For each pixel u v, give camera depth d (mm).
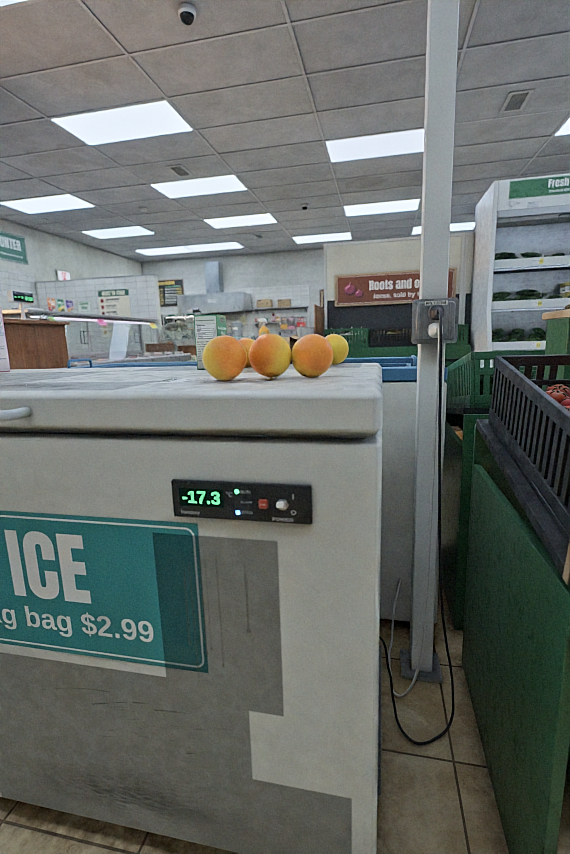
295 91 3749
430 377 1071
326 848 723
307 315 10596
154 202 6566
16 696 810
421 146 4898
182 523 659
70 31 2950
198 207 6886
